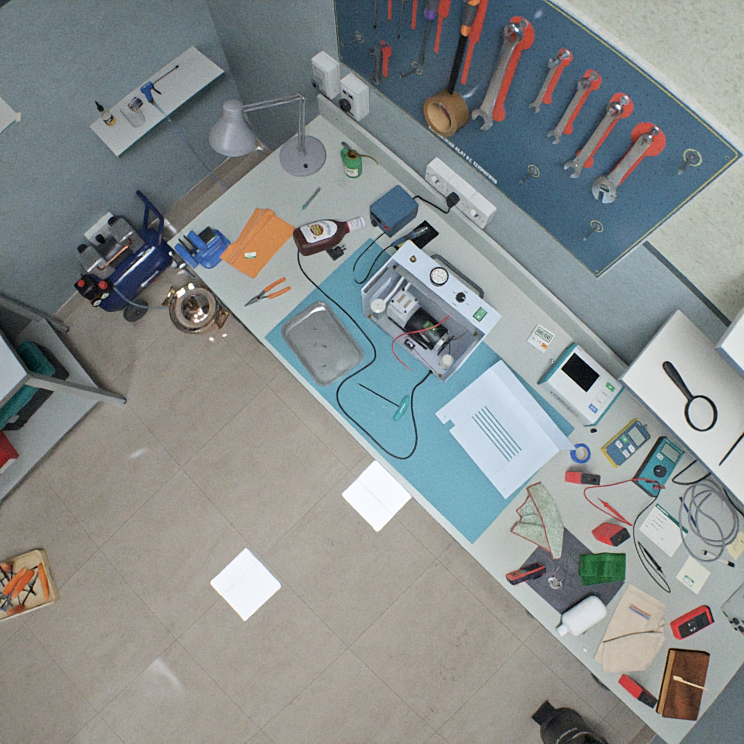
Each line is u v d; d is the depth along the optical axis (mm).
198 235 1523
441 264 1596
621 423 1491
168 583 2224
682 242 925
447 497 1443
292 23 1406
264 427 2379
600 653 1345
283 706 2111
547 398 1507
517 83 930
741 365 705
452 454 1469
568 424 1488
